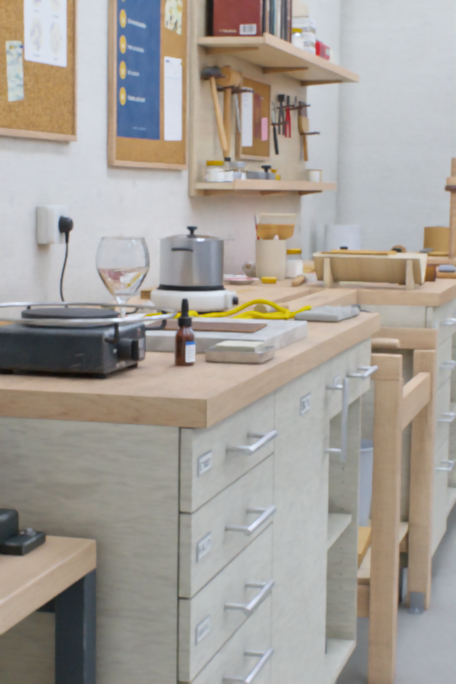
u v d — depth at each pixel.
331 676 3.256
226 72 4.466
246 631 2.364
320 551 2.948
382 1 6.516
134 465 2.040
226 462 2.199
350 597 3.512
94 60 3.541
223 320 2.862
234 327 2.668
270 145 5.186
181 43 4.185
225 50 4.392
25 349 2.211
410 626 4.040
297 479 2.703
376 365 3.484
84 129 3.493
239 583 2.306
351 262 4.284
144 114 3.886
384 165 6.582
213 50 4.401
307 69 5.072
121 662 2.073
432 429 4.148
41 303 2.435
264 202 5.286
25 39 3.097
